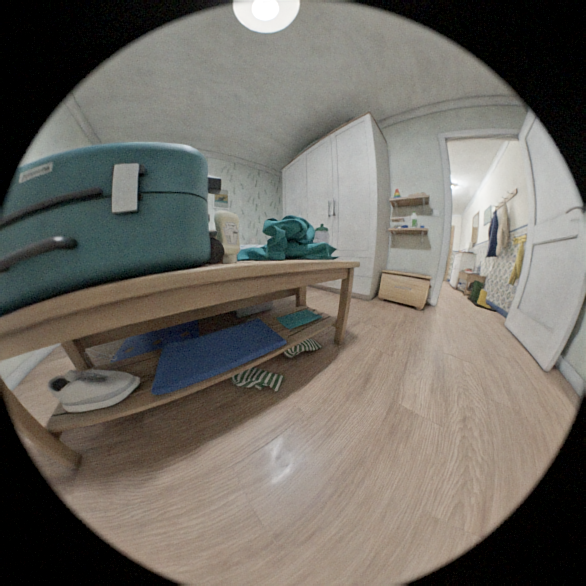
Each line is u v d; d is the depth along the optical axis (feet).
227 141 4.217
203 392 1.254
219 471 0.559
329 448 0.780
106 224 0.283
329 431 0.924
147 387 0.769
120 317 0.435
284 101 2.430
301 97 2.255
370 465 0.591
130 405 0.560
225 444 0.776
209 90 1.456
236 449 0.752
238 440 0.829
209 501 0.338
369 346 2.095
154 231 0.447
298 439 0.872
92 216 0.224
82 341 0.696
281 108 2.752
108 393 0.476
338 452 0.739
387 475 0.484
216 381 1.023
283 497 0.443
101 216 0.255
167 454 0.549
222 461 0.637
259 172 6.929
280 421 1.035
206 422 0.932
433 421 0.751
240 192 6.708
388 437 0.767
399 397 1.127
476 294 3.860
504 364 0.863
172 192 0.445
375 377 1.466
